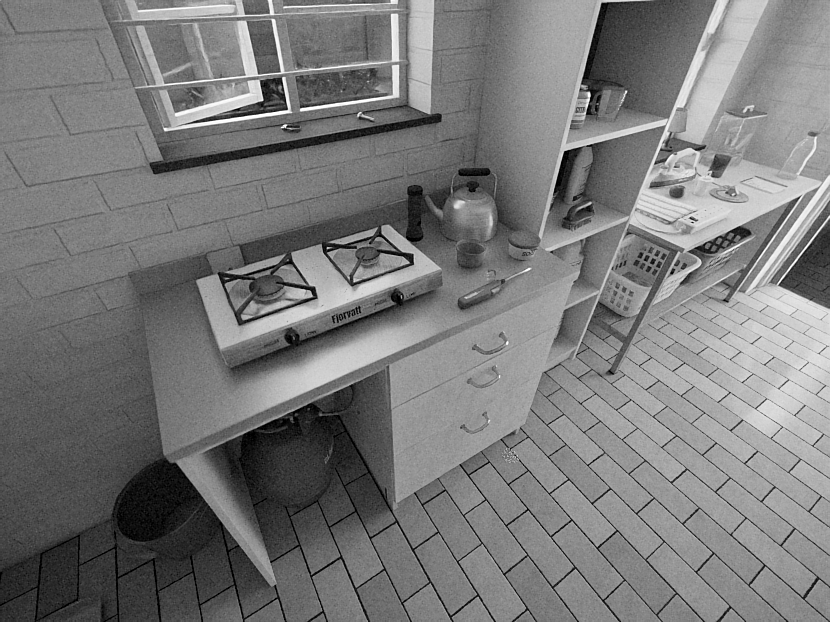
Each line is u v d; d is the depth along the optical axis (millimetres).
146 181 916
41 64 728
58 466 1211
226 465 1229
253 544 1145
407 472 1297
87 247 928
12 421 1062
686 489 1527
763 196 1781
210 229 1054
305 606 1246
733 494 1512
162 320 967
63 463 1214
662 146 2129
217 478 999
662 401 1842
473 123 1310
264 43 6502
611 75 1389
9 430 1071
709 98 2091
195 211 1009
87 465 1264
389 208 1309
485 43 1171
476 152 1379
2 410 1033
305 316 878
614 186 1521
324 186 1156
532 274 1113
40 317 958
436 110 1210
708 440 1688
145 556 1155
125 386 1179
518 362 1273
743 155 2240
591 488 1531
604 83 1348
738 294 2459
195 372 840
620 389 1896
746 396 1863
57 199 849
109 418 1211
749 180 1900
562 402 1839
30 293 920
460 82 1200
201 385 813
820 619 1218
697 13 1128
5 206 811
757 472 1579
